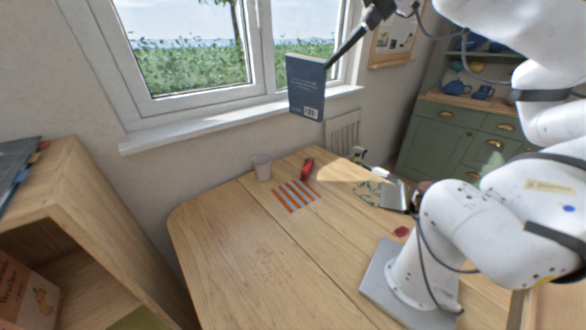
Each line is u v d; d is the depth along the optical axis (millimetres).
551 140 382
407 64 1592
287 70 570
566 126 350
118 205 560
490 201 293
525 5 341
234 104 840
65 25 431
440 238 351
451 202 315
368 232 630
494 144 1393
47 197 299
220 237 615
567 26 303
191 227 648
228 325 427
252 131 861
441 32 1741
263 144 935
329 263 543
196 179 780
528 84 397
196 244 595
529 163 317
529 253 234
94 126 519
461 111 1489
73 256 561
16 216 268
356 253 568
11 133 434
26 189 315
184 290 936
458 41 1658
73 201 334
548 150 327
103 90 558
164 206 740
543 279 237
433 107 1619
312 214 694
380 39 1185
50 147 435
